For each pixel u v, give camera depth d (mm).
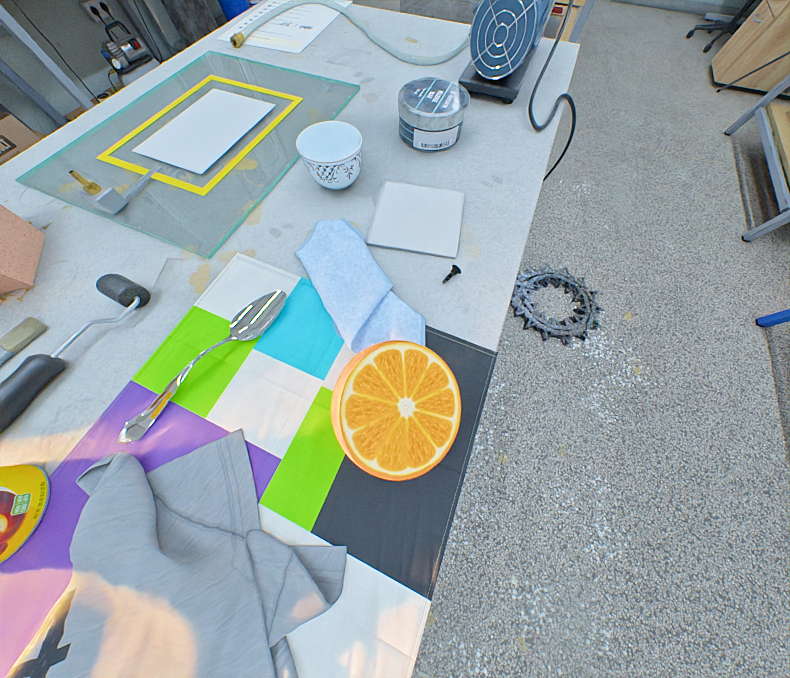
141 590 152
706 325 1200
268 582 176
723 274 1316
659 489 934
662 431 1013
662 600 812
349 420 150
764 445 993
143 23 1787
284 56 494
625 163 1670
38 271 290
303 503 199
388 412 159
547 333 1177
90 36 1600
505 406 1053
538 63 481
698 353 1144
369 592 178
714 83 2069
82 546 170
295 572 174
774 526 889
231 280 283
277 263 294
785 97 1963
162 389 235
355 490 203
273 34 531
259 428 221
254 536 188
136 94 440
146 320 265
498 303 273
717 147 1736
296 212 327
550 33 1499
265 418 225
